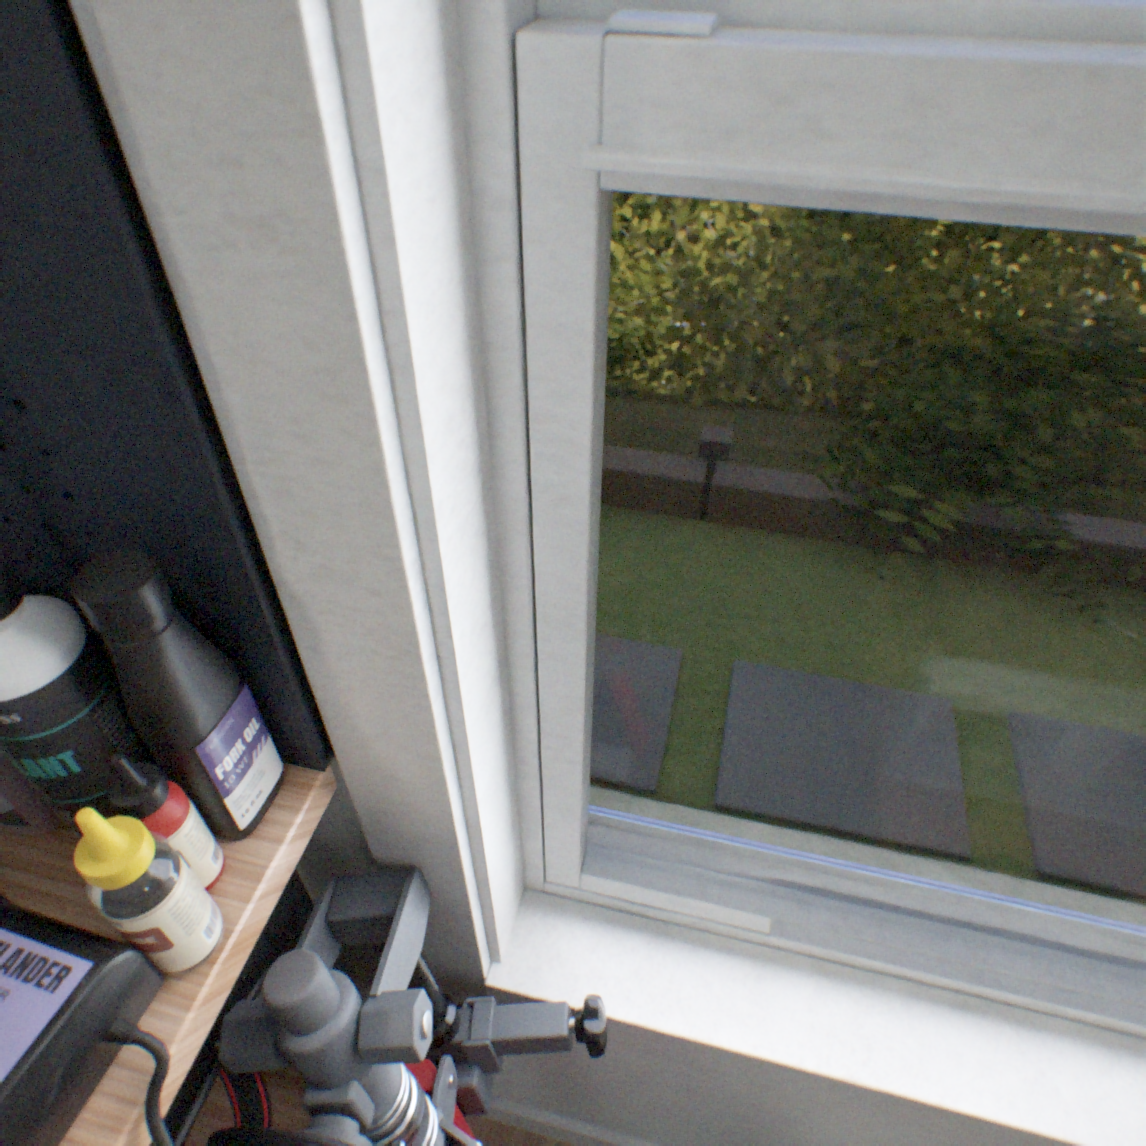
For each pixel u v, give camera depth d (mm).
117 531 391
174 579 407
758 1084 762
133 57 244
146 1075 385
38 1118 342
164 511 372
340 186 260
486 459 433
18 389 340
